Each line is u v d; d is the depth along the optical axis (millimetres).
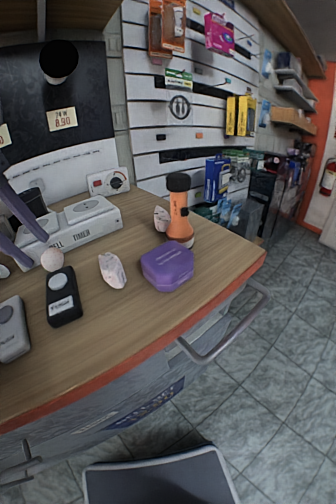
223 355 887
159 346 160
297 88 819
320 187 1609
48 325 155
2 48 142
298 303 1112
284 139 1252
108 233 298
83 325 159
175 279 185
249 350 892
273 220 1318
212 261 234
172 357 313
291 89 770
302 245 1678
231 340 200
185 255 198
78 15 171
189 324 179
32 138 333
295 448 399
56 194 464
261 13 383
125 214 359
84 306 178
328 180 1389
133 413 359
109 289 199
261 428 529
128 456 454
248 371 791
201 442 516
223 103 665
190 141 678
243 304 1165
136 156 584
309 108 1128
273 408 599
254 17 417
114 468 313
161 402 518
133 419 429
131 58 355
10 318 137
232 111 647
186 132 642
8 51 156
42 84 266
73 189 494
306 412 531
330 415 470
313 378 670
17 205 151
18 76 212
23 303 175
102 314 171
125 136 522
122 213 364
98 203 295
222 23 301
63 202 463
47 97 296
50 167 412
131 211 370
